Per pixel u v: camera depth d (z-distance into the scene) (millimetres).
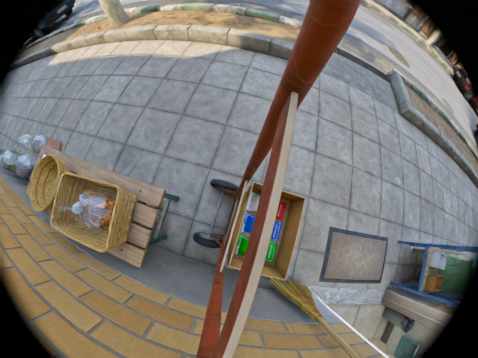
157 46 1341
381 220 1022
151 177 1004
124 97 1153
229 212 981
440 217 1070
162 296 436
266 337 358
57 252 355
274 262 563
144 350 207
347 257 939
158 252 805
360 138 1187
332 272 912
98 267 424
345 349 260
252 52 1356
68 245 436
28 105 1124
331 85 1318
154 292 440
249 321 429
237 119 1143
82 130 1062
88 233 450
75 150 1016
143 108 1129
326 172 1085
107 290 340
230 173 1041
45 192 474
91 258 451
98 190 529
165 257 773
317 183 1061
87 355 127
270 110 129
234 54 1333
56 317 156
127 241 519
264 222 73
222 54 1325
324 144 1140
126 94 1162
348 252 948
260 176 1048
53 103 1129
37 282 194
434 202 1107
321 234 978
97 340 173
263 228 72
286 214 609
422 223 1037
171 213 958
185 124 1111
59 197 411
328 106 1240
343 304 860
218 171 1039
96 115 1101
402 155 1196
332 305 859
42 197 452
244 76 1257
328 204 1029
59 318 159
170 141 1073
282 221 601
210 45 1358
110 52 1326
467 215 1119
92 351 142
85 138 1046
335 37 50
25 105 1125
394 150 1199
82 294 269
